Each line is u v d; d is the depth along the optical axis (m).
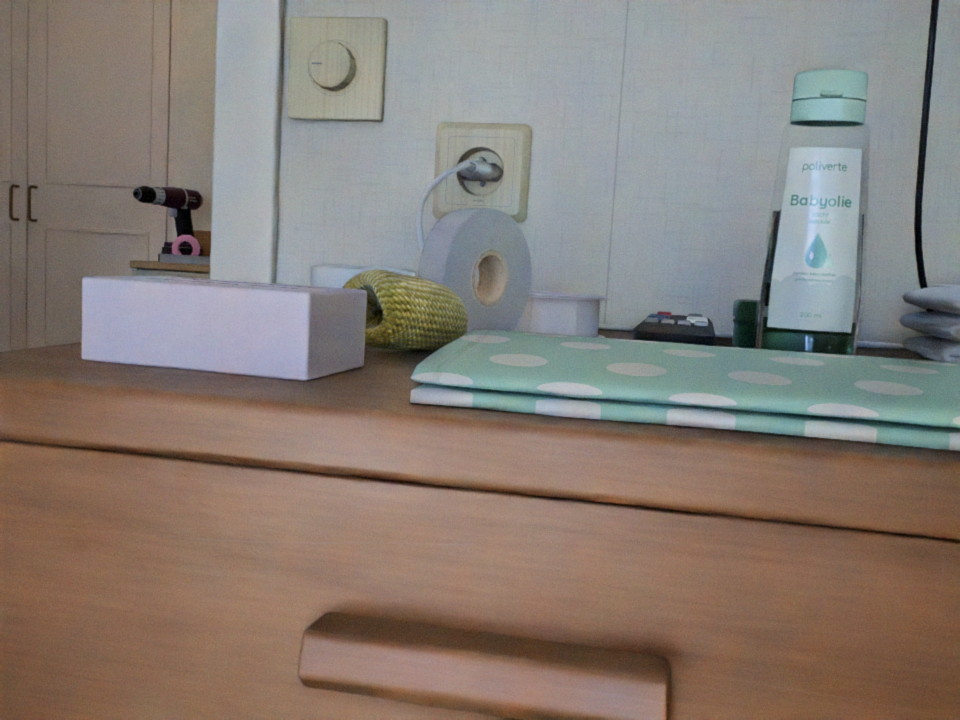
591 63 0.713
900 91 0.673
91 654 0.307
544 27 0.717
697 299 0.715
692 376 0.290
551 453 0.260
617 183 0.718
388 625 0.279
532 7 0.718
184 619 0.299
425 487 0.279
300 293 0.318
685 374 0.293
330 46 0.726
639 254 0.720
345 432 0.272
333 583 0.288
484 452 0.264
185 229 2.362
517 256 0.512
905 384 0.294
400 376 0.349
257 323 0.323
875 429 0.260
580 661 0.260
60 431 0.290
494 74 0.728
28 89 2.565
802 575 0.260
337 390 0.304
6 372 0.301
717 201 0.705
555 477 0.261
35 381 0.292
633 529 0.268
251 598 0.294
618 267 0.724
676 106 0.704
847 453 0.247
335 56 0.726
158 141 2.505
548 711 0.254
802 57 0.683
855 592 0.258
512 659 0.259
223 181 0.768
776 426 0.265
